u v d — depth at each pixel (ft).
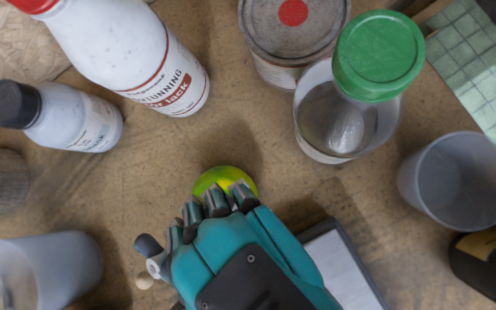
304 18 0.792
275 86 1.036
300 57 0.781
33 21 0.938
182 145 1.089
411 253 0.952
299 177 1.020
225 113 1.072
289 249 0.390
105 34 0.580
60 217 1.145
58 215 1.147
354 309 0.838
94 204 1.127
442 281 0.933
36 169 1.174
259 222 0.408
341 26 0.775
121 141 1.126
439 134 0.961
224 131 1.069
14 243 1.170
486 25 2.766
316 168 1.014
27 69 1.087
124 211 1.107
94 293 1.105
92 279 1.110
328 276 0.855
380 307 0.829
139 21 0.631
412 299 0.943
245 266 0.375
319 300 0.360
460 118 0.954
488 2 1.124
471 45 2.784
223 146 1.066
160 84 0.774
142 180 1.104
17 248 1.166
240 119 1.063
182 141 1.090
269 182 1.034
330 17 0.783
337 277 0.851
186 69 0.852
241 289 0.366
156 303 1.067
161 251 0.507
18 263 1.162
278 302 0.346
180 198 1.078
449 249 0.911
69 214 1.140
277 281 0.363
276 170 1.033
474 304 0.913
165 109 0.944
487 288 0.725
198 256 0.405
